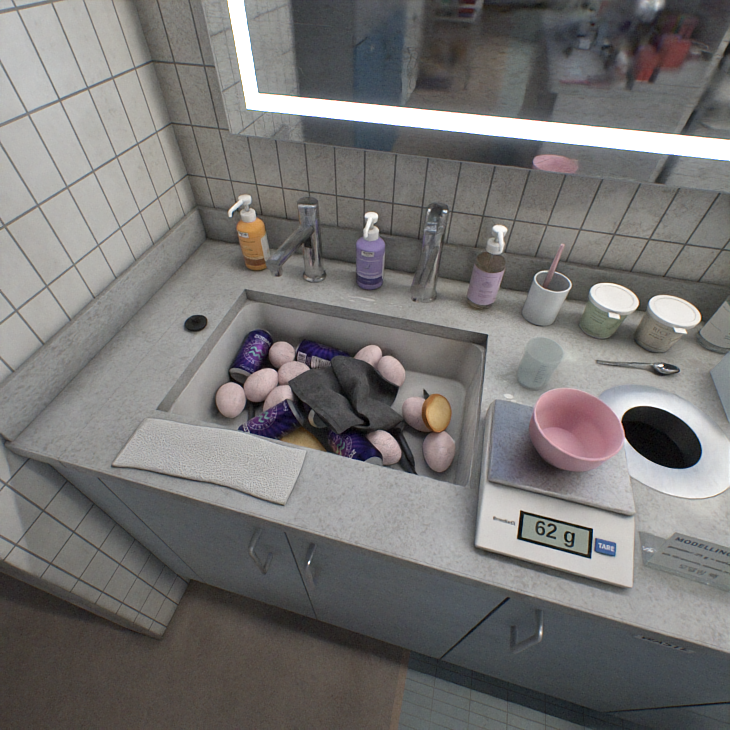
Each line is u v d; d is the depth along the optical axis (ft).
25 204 1.971
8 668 3.859
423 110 2.216
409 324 2.769
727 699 2.190
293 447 2.094
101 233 2.418
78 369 2.399
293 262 3.156
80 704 3.691
